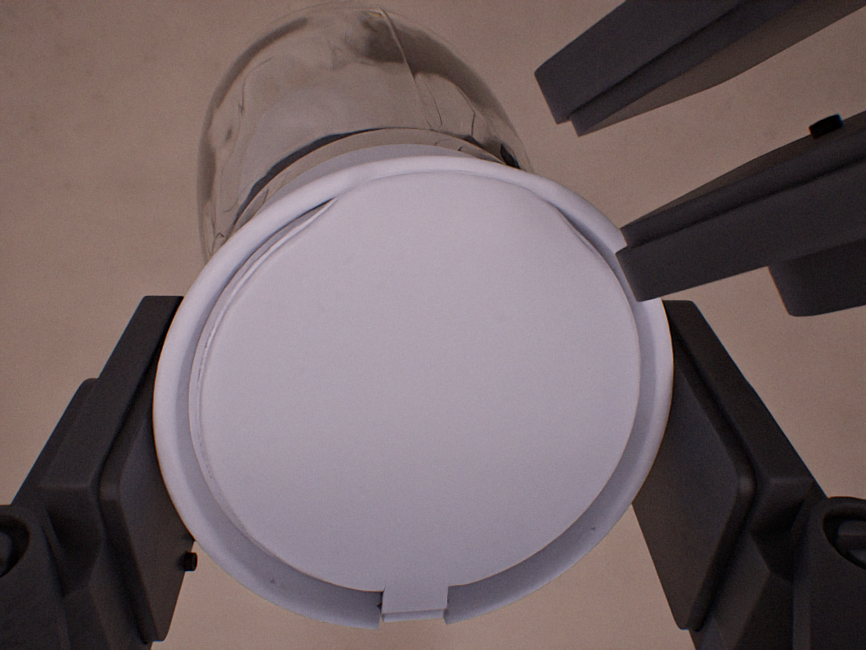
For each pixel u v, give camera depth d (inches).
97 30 18.67
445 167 3.22
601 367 3.63
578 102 2.47
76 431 3.08
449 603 4.05
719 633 3.61
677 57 2.19
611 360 3.63
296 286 3.18
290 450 3.45
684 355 3.85
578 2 19.43
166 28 18.77
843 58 19.94
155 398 3.26
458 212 3.24
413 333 3.36
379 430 3.51
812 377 20.18
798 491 3.06
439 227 3.23
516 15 19.34
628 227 2.57
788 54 19.84
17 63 18.57
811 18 2.35
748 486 3.12
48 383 18.87
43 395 18.88
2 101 18.57
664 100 2.79
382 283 3.25
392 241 3.20
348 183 3.09
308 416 3.41
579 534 4.07
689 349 3.82
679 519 3.74
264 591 3.72
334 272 3.19
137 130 18.81
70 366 18.90
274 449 3.43
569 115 2.60
